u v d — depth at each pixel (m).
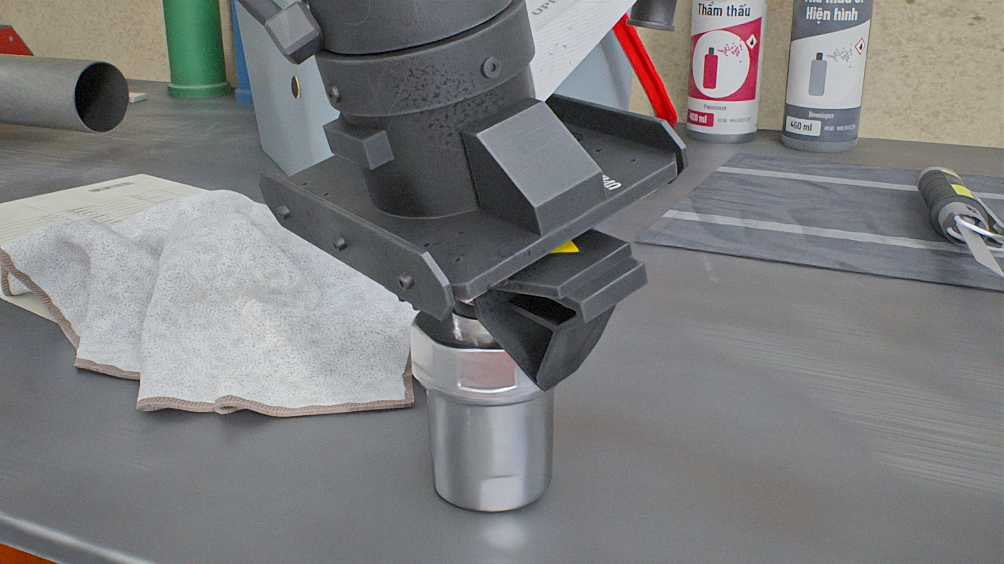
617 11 0.313
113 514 0.341
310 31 0.269
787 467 0.369
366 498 0.350
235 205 0.573
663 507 0.344
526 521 0.336
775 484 0.358
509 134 0.268
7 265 0.473
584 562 0.314
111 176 0.801
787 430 0.396
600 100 0.746
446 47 0.260
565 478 0.362
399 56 0.260
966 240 0.561
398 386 0.429
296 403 0.414
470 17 0.263
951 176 0.680
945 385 0.435
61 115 0.845
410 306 0.492
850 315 0.513
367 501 0.348
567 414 0.410
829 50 0.848
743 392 0.429
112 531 0.331
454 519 0.337
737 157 0.858
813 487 0.356
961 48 0.906
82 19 1.346
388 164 0.283
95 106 0.900
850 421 0.403
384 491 0.354
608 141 0.307
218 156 0.869
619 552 0.319
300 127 0.695
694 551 0.320
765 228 0.654
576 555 0.318
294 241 0.609
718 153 0.877
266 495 0.352
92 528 0.333
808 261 0.590
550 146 0.270
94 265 0.474
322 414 0.410
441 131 0.273
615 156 0.297
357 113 0.275
